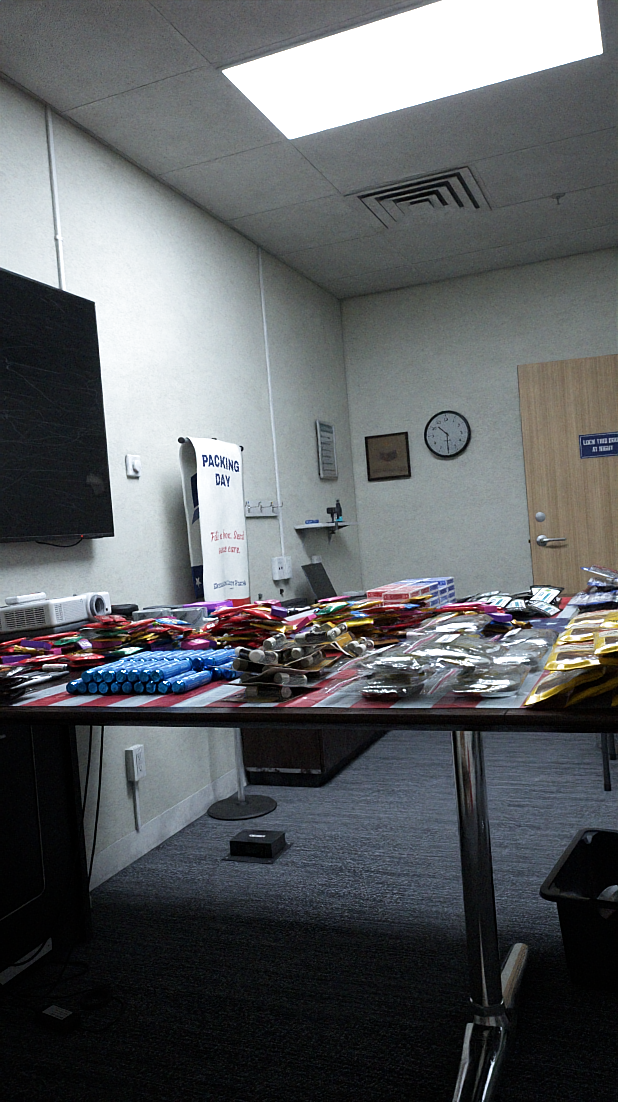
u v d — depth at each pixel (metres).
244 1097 1.729
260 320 4.451
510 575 5.306
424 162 3.621
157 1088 1.780
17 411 2.577
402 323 5.495
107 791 2.985
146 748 3.224
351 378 5.643
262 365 4.436
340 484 5.418
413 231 4.456
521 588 5.284
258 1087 1.757
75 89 2.835
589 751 4.037
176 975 2.241
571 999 1.986
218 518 3.472
